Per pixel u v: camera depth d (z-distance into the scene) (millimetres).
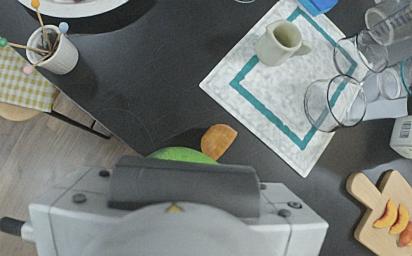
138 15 321
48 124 1113
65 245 68
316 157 352
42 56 269
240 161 335
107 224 69
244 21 347
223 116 334
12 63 508
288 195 113
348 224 362
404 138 349
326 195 356
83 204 74
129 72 316
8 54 506
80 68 304
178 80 326
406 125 354
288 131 345
